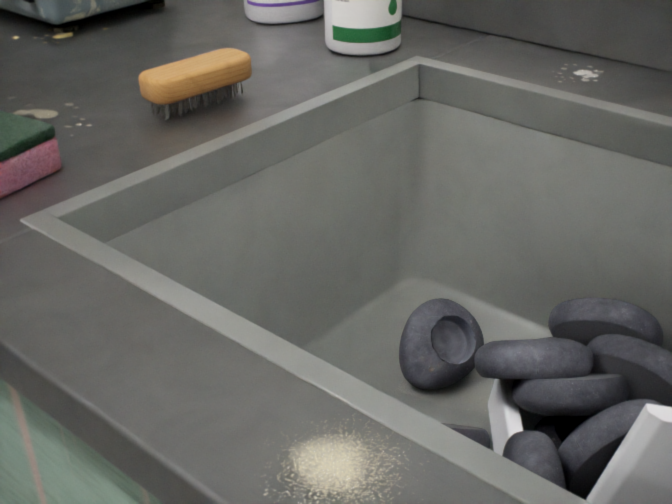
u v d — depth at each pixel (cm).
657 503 42.0
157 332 44.1
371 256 83.3
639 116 66.8
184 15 94.3
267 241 71.1
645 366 60.6
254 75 77.1
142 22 92.3
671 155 66.1
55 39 87.7
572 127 70.8
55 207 55.8
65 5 86.6
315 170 72.7
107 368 41.6
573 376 60.7
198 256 65.6
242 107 70.6
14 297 47.1
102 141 65.2
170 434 37.6
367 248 82.3
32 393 43.3
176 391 40.1
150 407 39.2
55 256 50.8
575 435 53.1
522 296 81.8
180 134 66.0
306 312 78.3
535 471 48.8
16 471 59.0
